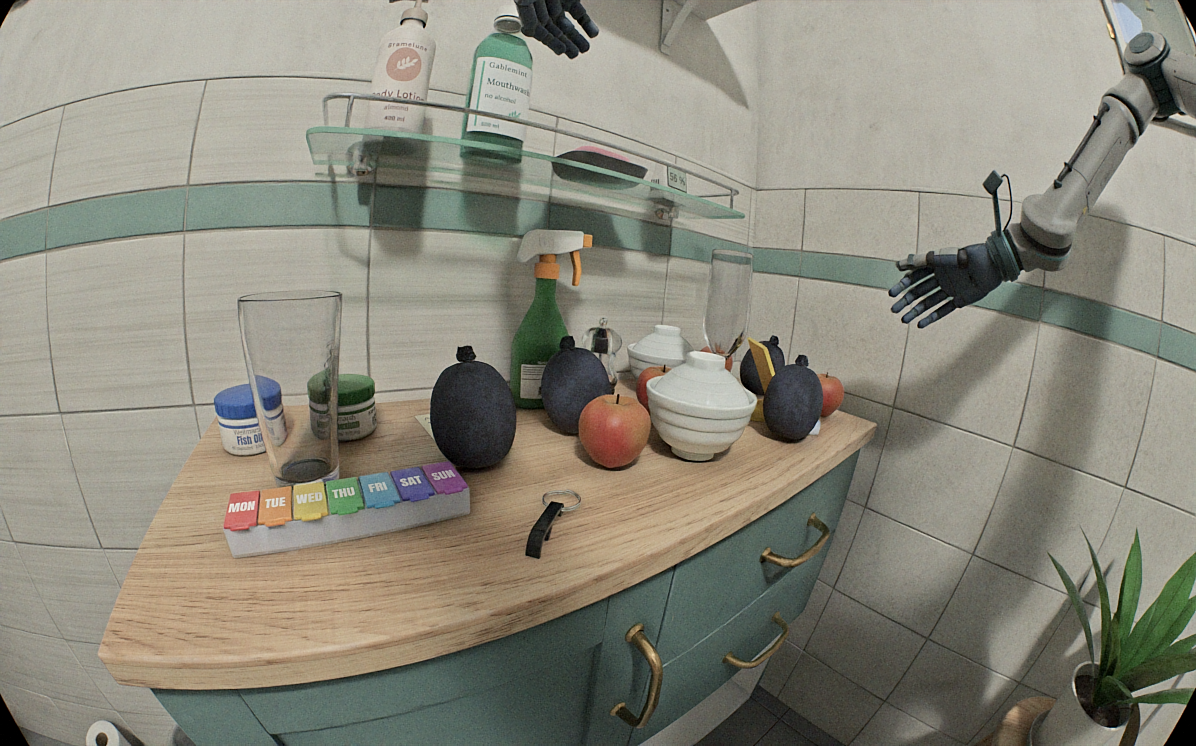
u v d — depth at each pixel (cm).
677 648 36.4
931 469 55.1
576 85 55.4
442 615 18.5
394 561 21.9
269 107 31.7
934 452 54.8
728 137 77.1
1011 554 39.6
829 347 73.1
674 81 65.9
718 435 37.6
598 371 43.8
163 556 14.1
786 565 40.4
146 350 28.0
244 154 31.5
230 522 17.1
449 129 45.9
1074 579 27.3
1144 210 17.0
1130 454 21.7
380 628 16.5
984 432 46.8
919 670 50.0
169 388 30.7
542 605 21.5
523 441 42.6
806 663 73.4
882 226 61.3
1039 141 32.5
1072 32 18.2
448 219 49.1
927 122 50.1
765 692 81.4
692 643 38.2
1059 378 34.9
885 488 62.8
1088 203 19.6
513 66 39.2
